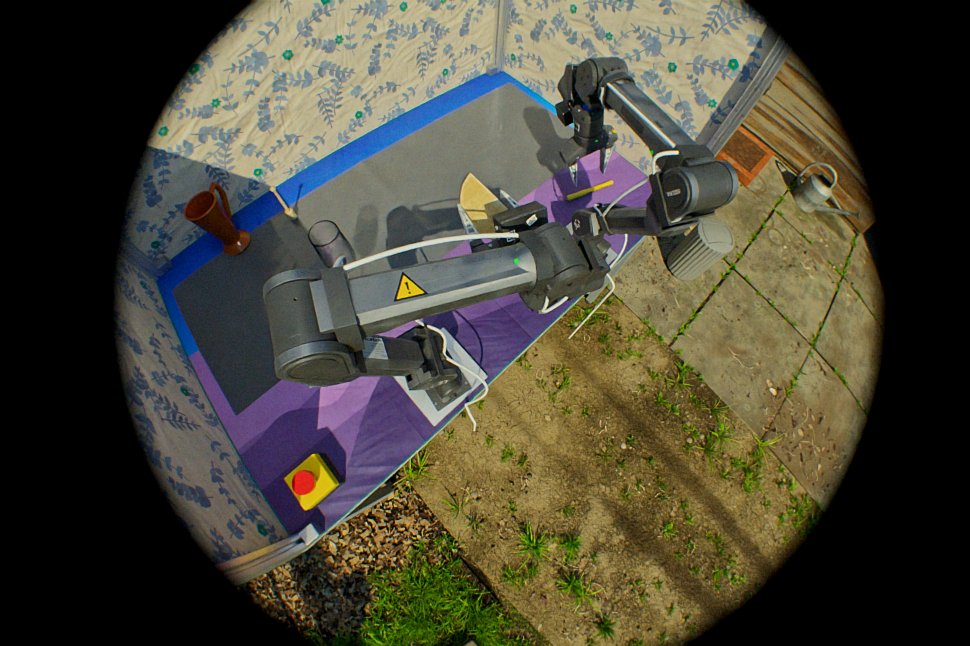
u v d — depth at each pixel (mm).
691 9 584
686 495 1272
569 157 696
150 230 645
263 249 765
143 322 558
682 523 1228
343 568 1082
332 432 625
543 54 935
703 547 1193
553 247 370
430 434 639
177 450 436
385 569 1103
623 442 1337
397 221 821
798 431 1389
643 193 919
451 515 1189
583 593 1101
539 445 1316
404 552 1129
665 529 1211
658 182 430
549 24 852
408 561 1121
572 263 362
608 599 1108
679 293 1626
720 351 1522
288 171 837
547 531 1191
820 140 1821
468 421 1329
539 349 1467
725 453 1338
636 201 905
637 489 1270
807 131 1864
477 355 706
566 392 1400
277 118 715
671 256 1625
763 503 1263
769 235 1833
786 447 1356
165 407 476
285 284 277
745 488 1285
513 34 961
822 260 1805
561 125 1000
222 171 702
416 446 628
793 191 2002
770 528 1220
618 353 1485
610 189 914
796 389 1473
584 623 1072
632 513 1237
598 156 961
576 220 691
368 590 1062
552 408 1371
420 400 652
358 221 813
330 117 815
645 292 1613
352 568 1092
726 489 1286
